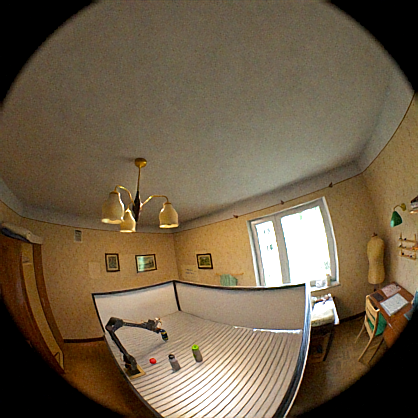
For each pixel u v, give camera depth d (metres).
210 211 2.684
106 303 0.929
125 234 2.425
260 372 0.332
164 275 2.817
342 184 1.331
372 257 0.681
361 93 0.265
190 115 0.607
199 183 1.414
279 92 0.479
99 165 0.773
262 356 0.506
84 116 0.377
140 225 2.796
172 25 0.152
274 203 2.018
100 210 1.653
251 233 2.318
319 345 0.597
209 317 1.327
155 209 2.031
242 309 1.112
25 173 0.336
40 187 0.617
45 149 0.361
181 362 0.526
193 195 1.717
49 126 0.267
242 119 0.673
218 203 2.231
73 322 0.708
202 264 2.676
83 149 0.568
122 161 0.823
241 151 0.978
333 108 0.494
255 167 1.244
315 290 1.273
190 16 0.125
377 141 0.531
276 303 0.925
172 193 1.549
